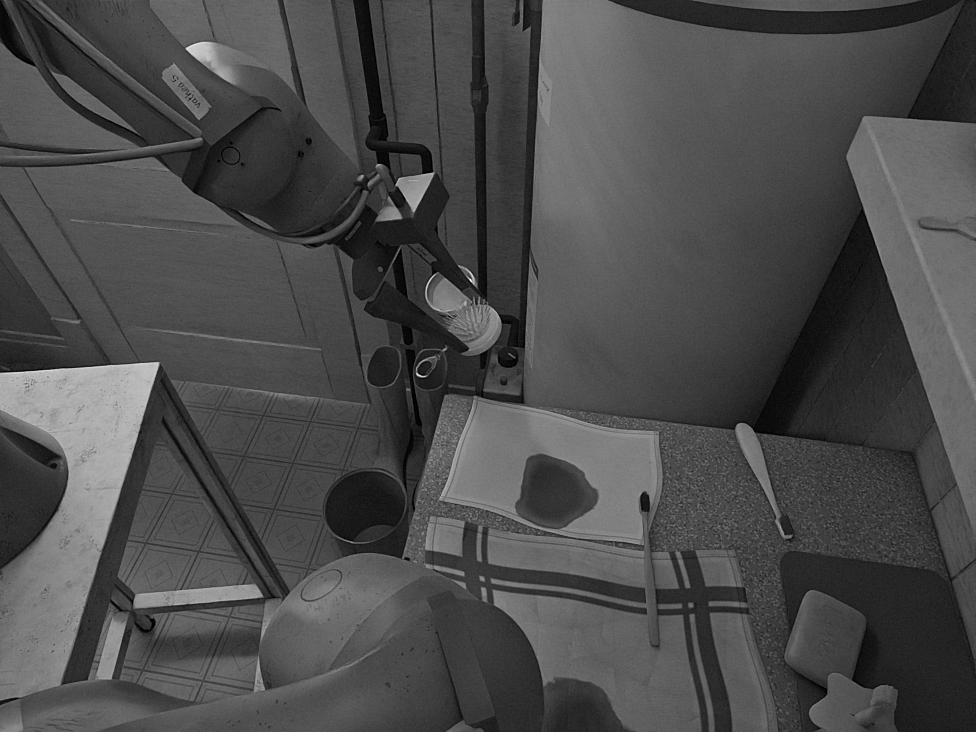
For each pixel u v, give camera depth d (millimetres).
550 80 815
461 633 334
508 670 346
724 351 941
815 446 879
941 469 807
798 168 722
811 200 762
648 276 859
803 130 686
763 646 713
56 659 711
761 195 744
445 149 1377
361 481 1656
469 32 1193
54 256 1790
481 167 1325
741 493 834
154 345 2017
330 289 1712
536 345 1154
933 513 813
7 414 829
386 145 1246
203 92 538
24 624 735
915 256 444
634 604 743
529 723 348
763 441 885
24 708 296
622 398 1047
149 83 528
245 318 1860
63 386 958
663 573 766
